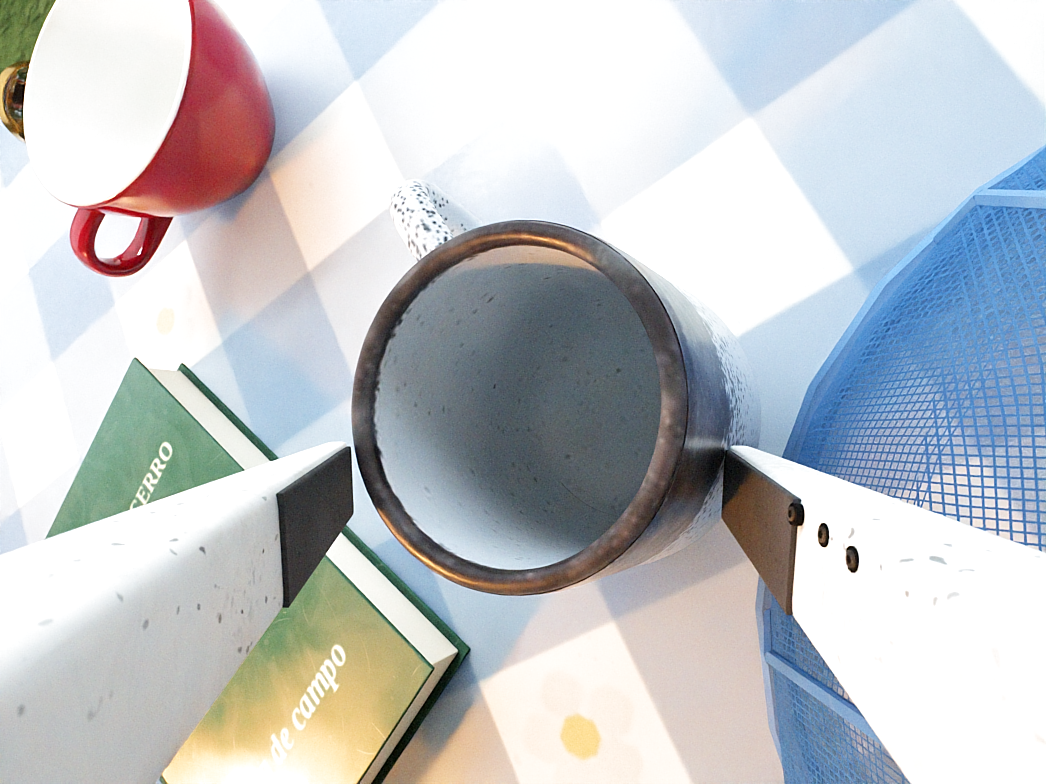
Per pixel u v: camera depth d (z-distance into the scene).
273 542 0.108
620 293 0.198
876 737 0.114
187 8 0.247
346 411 0.283
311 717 0.247
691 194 0.226
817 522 0.101
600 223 0.239
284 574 0.112
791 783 0.149
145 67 0.316
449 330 0.171
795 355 0.208
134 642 0.071
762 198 0.216
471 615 0.251
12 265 0.401
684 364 0.120
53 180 0.283
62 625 0.062
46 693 0.058
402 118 0.281
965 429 0.188
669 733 0.217
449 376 0.181
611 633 0.227
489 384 0.205
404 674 0.231
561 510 0.213
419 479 0.161
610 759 0.225
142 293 0.347
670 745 0.216
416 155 0.277
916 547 0.081
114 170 0.311
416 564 0.263
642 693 0.221
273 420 0.301
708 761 0.211
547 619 0.238
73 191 0.284
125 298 0.353
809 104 0.211
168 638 0.077
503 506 0.190
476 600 0.251
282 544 0.111
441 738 0.253
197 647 0.084
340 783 0.240
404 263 0.276
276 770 0.253
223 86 0.260
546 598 0.238
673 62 0.232
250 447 0.298
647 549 0.134
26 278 0.394
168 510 0.095
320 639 0.248
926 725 0.072
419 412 0.170
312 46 0.307
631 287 0.123
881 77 0.203
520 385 0.221
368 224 0.285
